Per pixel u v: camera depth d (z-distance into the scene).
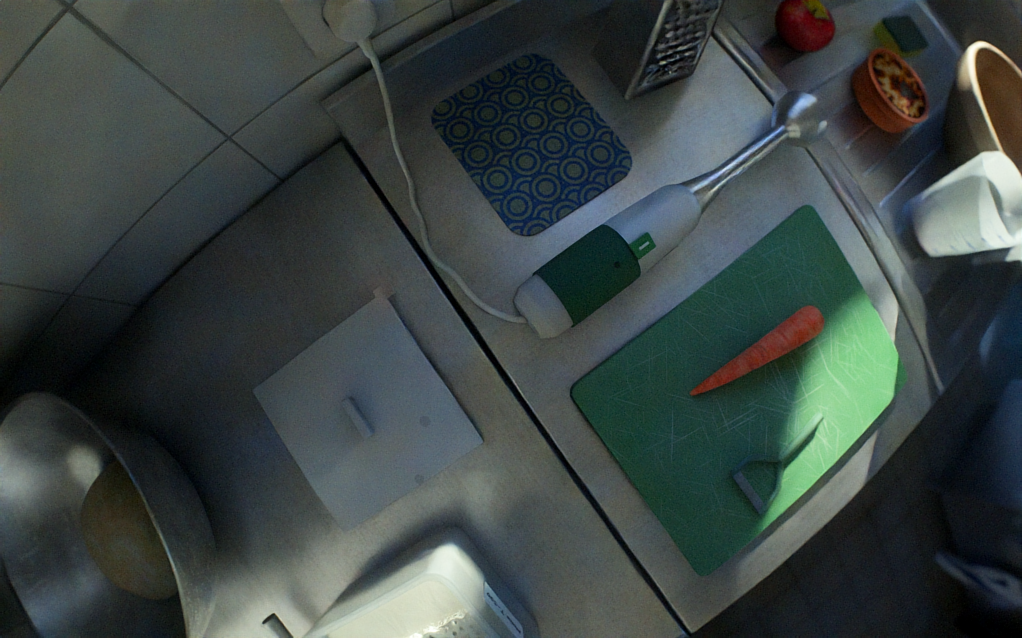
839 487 0.414
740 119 0.437
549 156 0.429
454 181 0.431
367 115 0.398
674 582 0.409
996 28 0.552
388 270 0.426
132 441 0.307
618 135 0.435
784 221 0.417
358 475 0.406
